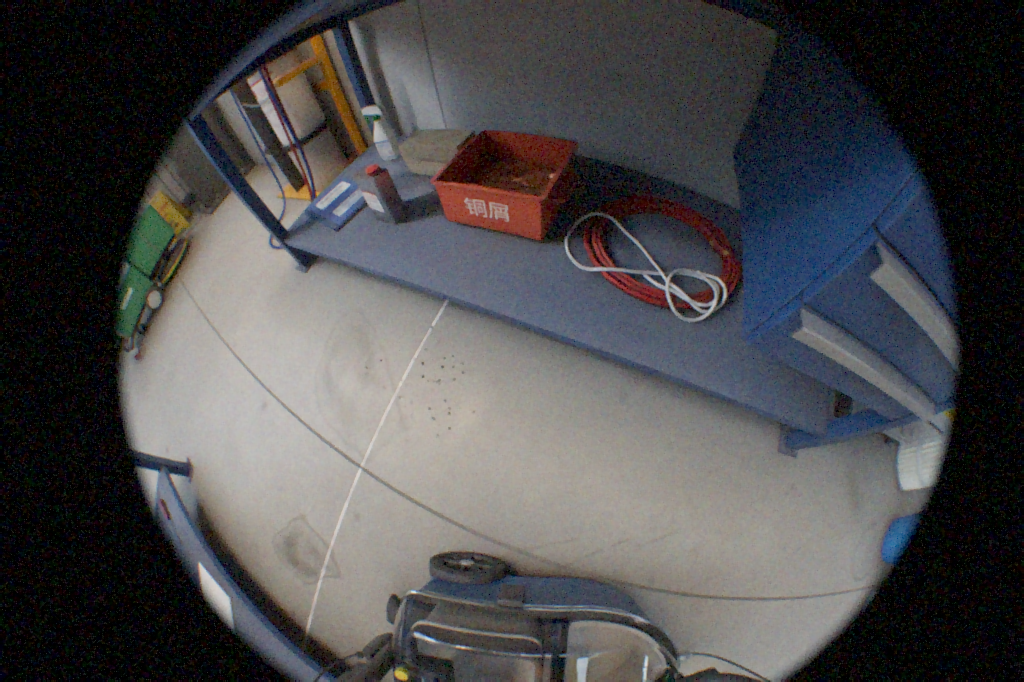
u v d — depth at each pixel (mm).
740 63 403
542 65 645
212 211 1337
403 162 906
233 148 1325
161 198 949
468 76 737
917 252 100
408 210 787
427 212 777
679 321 624
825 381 328
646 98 641
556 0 421
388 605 461
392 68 726
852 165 149
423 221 763
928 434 358
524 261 692
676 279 668
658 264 686
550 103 773
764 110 380
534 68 662
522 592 381
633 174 834
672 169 833
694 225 728
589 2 406
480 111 875
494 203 618
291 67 543
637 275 673
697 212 730
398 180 858
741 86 463
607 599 398
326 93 851
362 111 708
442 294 669
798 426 523
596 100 711
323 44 559
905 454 502
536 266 686
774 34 267
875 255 141
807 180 246
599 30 484
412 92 835
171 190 1252
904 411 246
